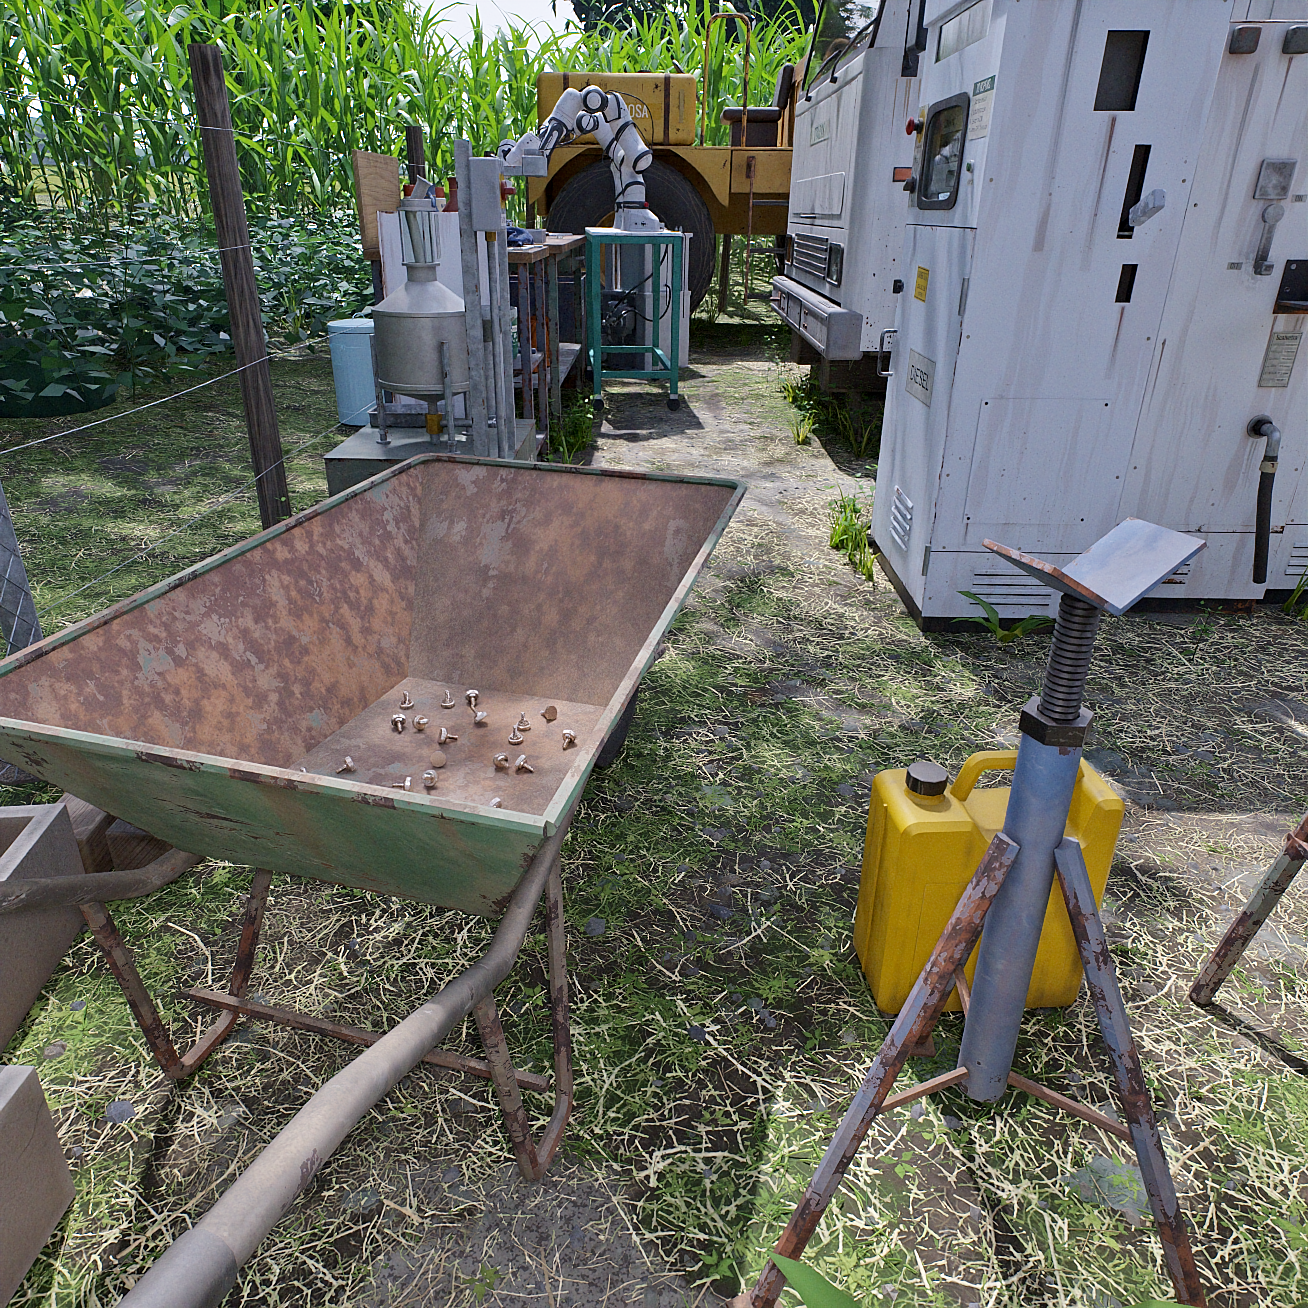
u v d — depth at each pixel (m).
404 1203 1.057
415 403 3.486
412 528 1.579
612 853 1.629
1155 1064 1.243
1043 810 0.806
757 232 8.145
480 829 0.767
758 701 2.141
